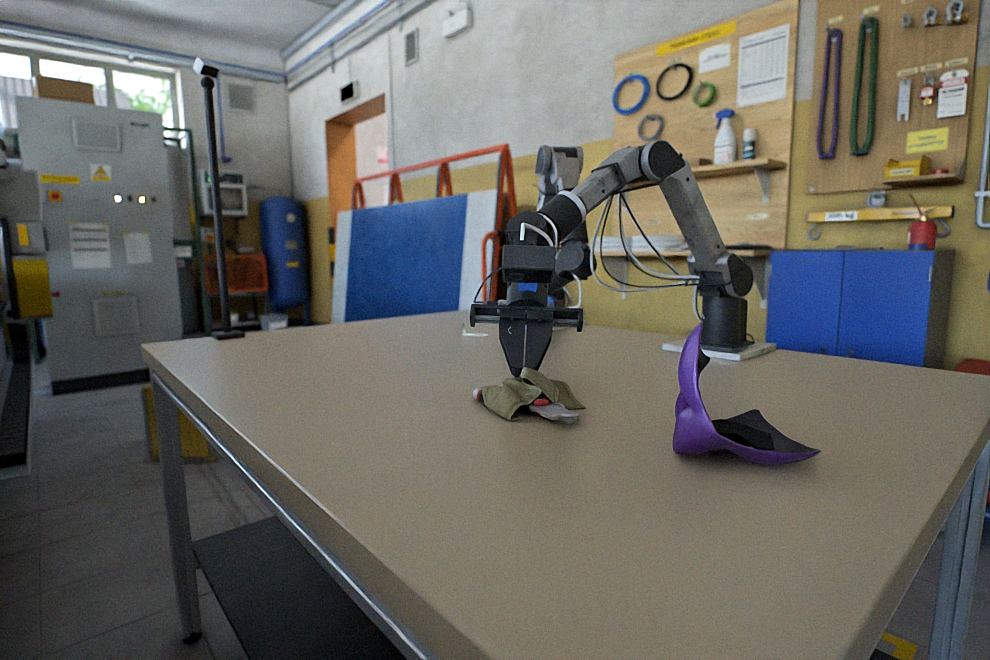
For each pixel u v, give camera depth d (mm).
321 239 5930
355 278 4098
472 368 873
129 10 4944
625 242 943
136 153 3576
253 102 5992
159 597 1397
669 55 2580
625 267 2918
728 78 2378
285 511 516
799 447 480
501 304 717
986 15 1728
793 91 2185
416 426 588
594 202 804
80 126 3352
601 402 671
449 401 684
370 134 6149
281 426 592
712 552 337
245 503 1928
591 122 2993
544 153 1140
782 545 343
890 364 861
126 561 1563
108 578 1479
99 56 5058
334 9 5016
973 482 766
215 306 5962
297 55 5921
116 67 5289
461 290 3089
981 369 1624
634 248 2552
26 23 4670
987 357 1822
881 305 1736
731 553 335
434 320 1479
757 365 868
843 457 484
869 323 1767
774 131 2257
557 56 3126
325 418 620
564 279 1088
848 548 338
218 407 668
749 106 2323
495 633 268
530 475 457
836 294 1833
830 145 2102
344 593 1053
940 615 811
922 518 373
